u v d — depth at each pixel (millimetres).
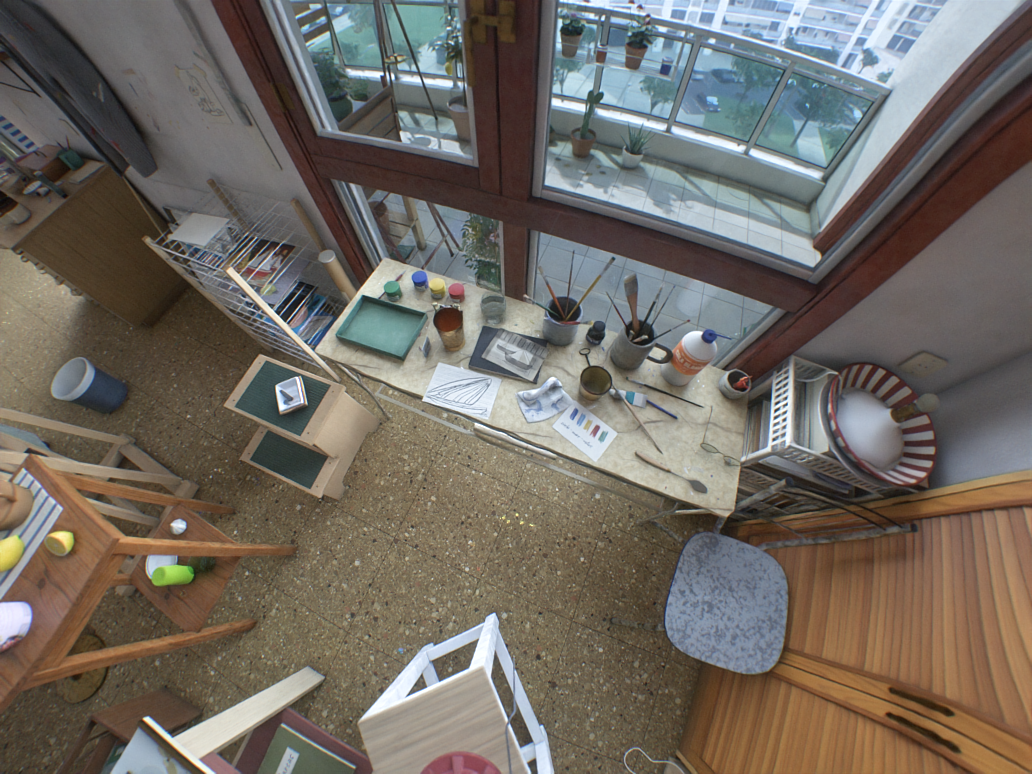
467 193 879
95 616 1230
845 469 760
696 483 862
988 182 386
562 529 1433
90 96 935
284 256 1275
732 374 982
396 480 1532
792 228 2267
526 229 912
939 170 422
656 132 2455
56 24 812
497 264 1553
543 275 945
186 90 896
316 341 1699
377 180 957
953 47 1214
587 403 975
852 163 1926
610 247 847
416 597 1321
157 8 675
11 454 820
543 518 1454
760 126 2151
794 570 955
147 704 1002
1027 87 317
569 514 1460
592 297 1981
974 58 1095
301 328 1434
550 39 543
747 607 905
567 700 1154
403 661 1217
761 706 826
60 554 606
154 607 1267
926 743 439
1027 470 450
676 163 2587
